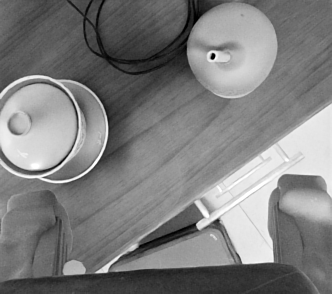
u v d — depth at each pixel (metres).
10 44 0.423
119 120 0.386
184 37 0.377
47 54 0.411
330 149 1.173
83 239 0.384
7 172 0.411
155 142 0.375
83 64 0.400
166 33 0.382
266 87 0.355
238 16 0.277
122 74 0.389
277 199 0.105
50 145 0.316
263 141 0.351
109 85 0.392
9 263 0.088
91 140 0.380
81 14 0.388
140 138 0.379
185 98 0.372
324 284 0.074
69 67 0.404
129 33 0.391
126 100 0.386
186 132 0.369
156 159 0.374
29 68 0.415
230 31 0.276
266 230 1.197
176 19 0.381
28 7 0.422
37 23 0.417
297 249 0.083
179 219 1.263
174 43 0.379
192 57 0.292
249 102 0.357
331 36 0.345
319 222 0.094
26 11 0.422
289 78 0.351
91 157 0.374
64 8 0.411
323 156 1.176
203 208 0.443
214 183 0.359
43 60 0.412
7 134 0.323
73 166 0.380
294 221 0.094
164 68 0.379
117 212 0.378
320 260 0.080
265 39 0.274
